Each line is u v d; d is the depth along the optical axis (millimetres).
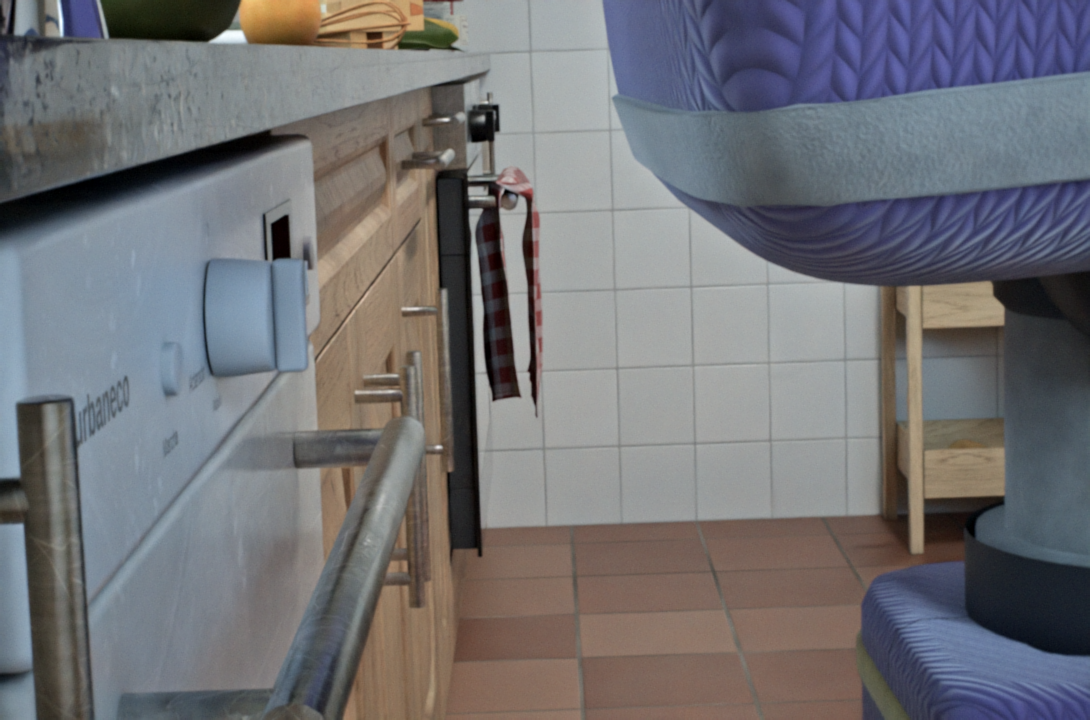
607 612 3418
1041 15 511
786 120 525
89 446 520
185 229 668
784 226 552
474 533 2646
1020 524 731
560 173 3969
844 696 2932
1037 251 546
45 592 411
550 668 3118
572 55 3940
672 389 4022
